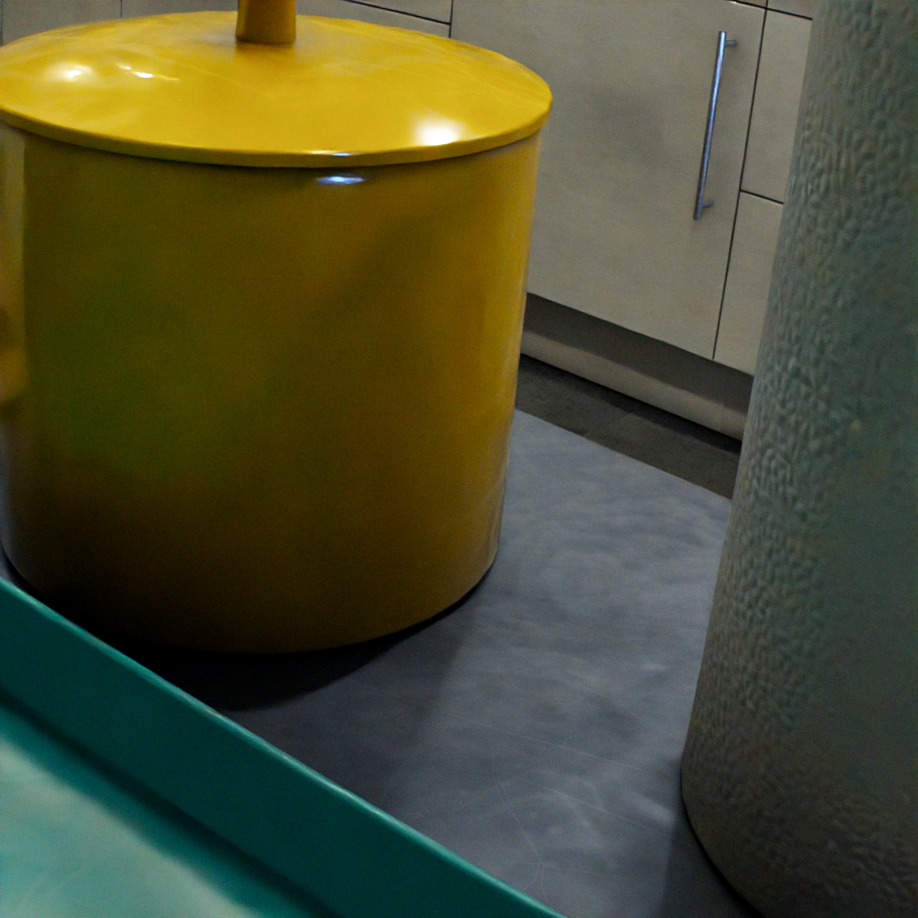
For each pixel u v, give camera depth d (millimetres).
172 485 325
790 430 256
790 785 267
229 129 297
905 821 251
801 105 255
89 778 296
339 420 322
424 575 355
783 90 2260
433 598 360
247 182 295
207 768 279
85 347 318
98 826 286
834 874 264
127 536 333
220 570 333
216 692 333
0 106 310
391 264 312
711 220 2412
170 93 308
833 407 243
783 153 2293
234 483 324
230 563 332
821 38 241
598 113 2490
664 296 2514
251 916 268
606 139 2495
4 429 351
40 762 300
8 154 315
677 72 2370
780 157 2298
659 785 316
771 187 2324
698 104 2363
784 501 259
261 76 318
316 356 314
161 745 285
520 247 345
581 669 352
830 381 243
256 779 272
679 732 333
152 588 337
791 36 2224
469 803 307
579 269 2611
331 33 356
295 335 311
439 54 352
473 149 311
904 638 241
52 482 339
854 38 228
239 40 341
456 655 353
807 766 262
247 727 323
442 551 356
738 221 2381
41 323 323
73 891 270
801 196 250
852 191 232
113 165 298
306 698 334
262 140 294
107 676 292
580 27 2461
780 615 263
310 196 298
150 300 307
